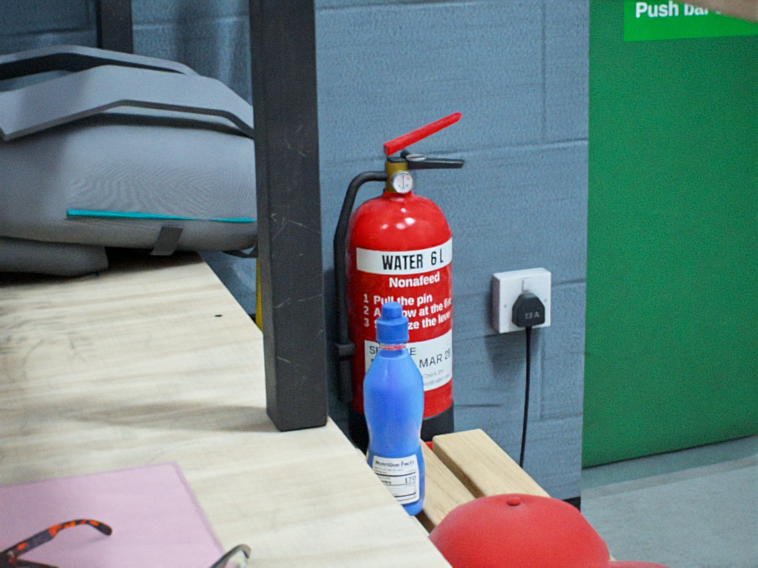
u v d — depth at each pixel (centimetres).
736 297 284.3
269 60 118.3
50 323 155.3
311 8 118.2
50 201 160.8
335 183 224.2
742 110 273.3
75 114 160.0
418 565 105.6
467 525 143.2
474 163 230.6
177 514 113.4
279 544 108.9
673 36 264.3
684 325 282.1
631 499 272.8
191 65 212.1
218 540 109.4
